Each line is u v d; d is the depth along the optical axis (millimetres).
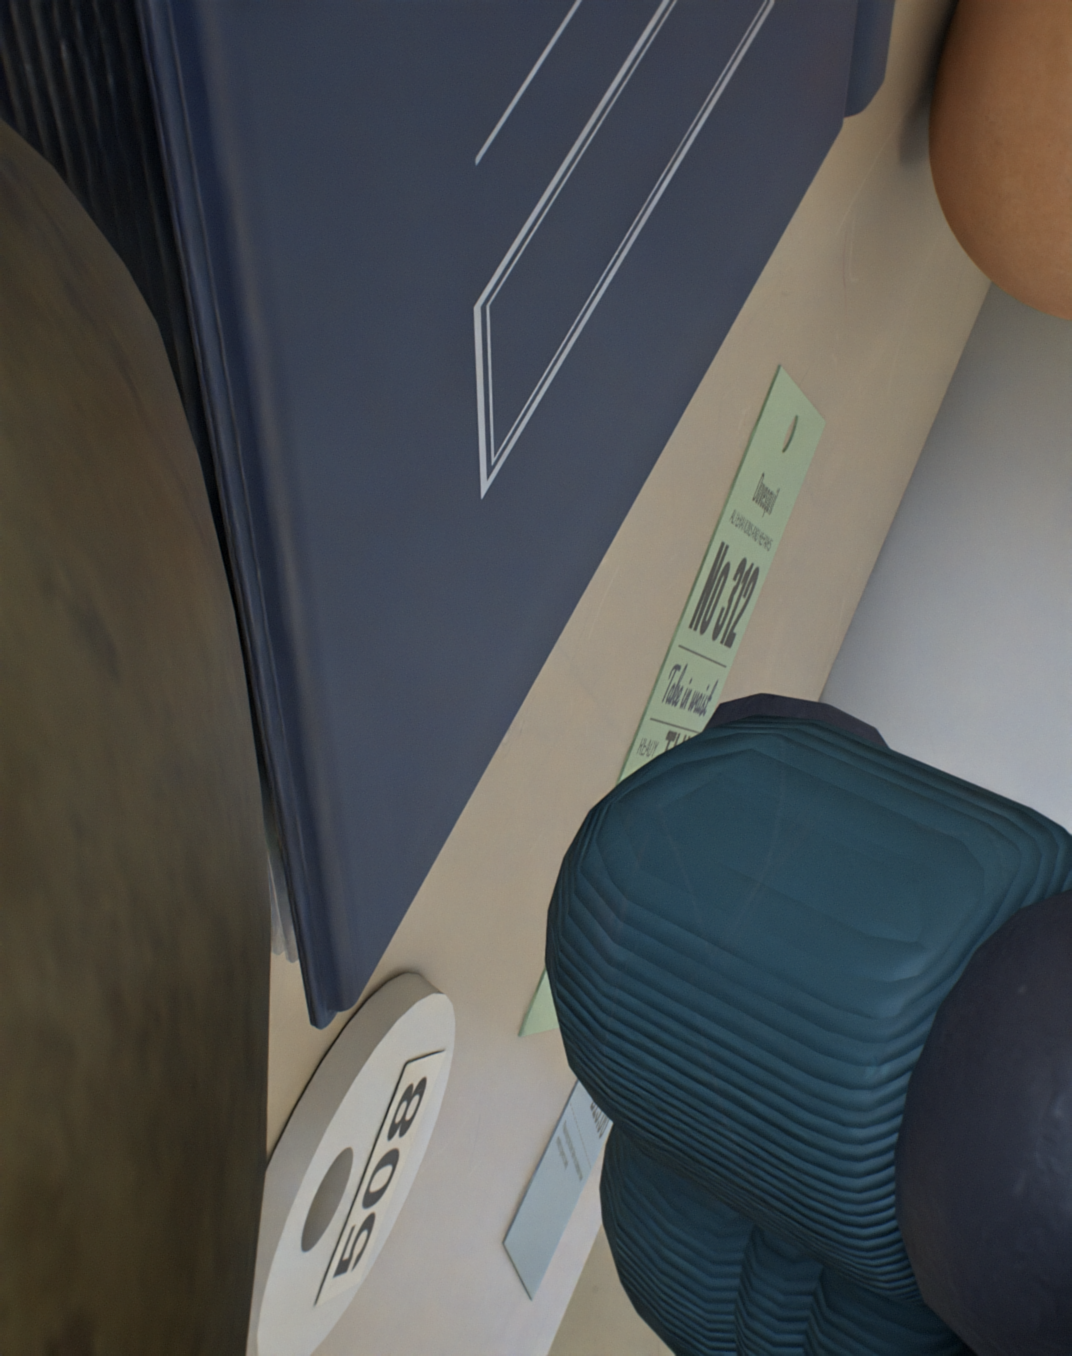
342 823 199
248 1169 57
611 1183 100
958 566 563
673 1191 96
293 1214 297
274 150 144
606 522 239
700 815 82
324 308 158
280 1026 282
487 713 225
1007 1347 73
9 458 51
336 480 171
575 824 377
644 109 202
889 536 567
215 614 61
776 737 84
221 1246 54
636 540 348
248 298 149
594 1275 5203
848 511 492
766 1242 93
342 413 167
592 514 232
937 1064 73
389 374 172
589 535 234
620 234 209
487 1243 430
